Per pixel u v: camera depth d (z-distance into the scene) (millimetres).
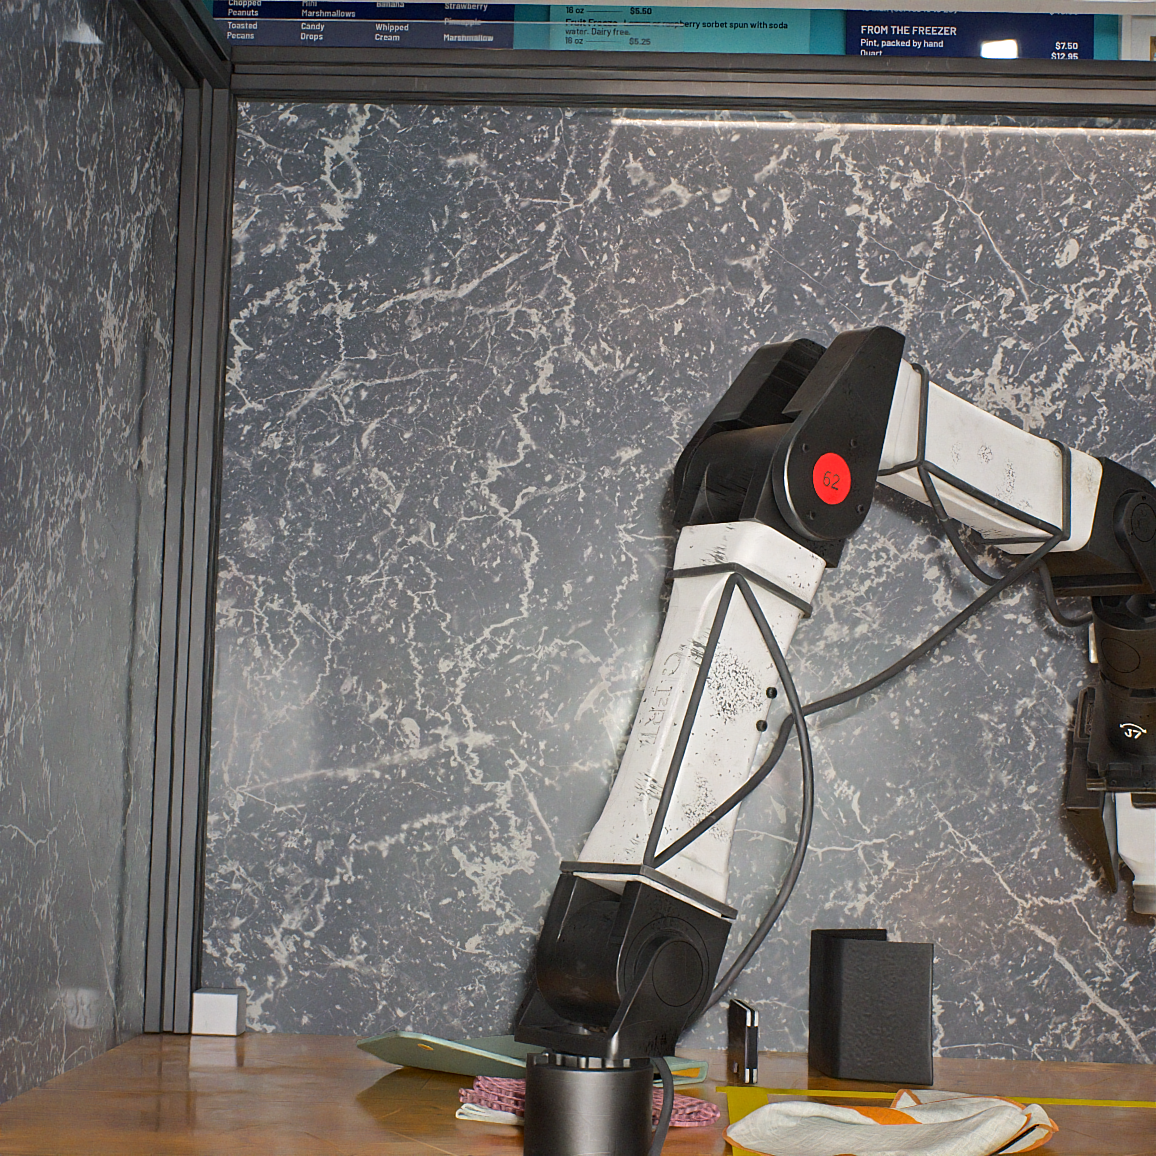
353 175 2115
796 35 4731
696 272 2094
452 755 2074
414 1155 1462
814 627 2067
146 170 1957
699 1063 1830
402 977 2062
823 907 2049
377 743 2078
